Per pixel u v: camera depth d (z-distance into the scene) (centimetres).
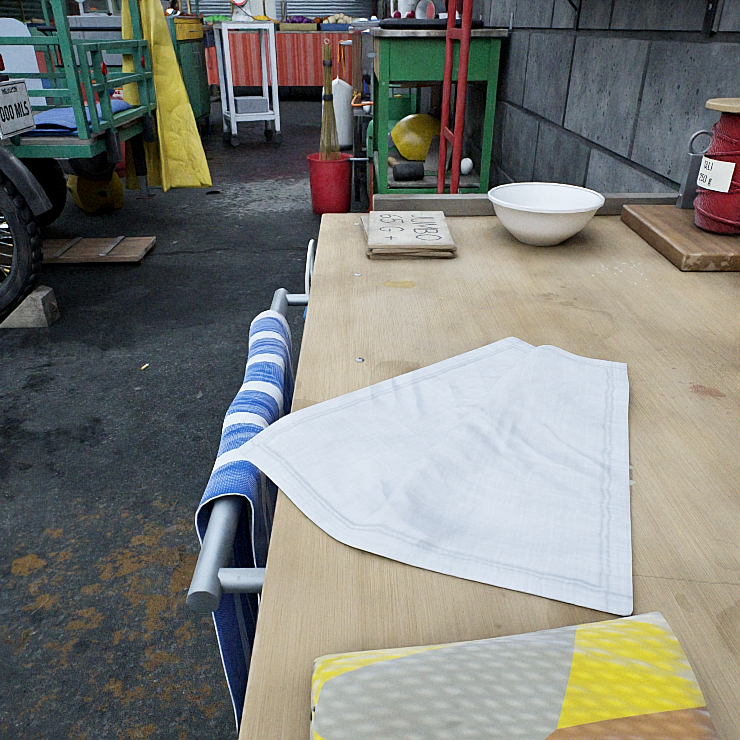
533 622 23.8
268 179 381.0
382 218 67.1
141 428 146.5
